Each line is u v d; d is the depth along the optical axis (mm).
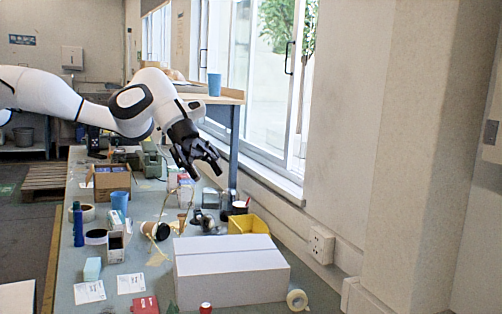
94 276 1123
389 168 803
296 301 1091
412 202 750
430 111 705
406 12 750
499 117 626
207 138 2364
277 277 1064
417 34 727
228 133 2236
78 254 1273
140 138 1092
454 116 704
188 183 1720
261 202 1612
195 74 2718
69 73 6018
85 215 1509
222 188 2132
